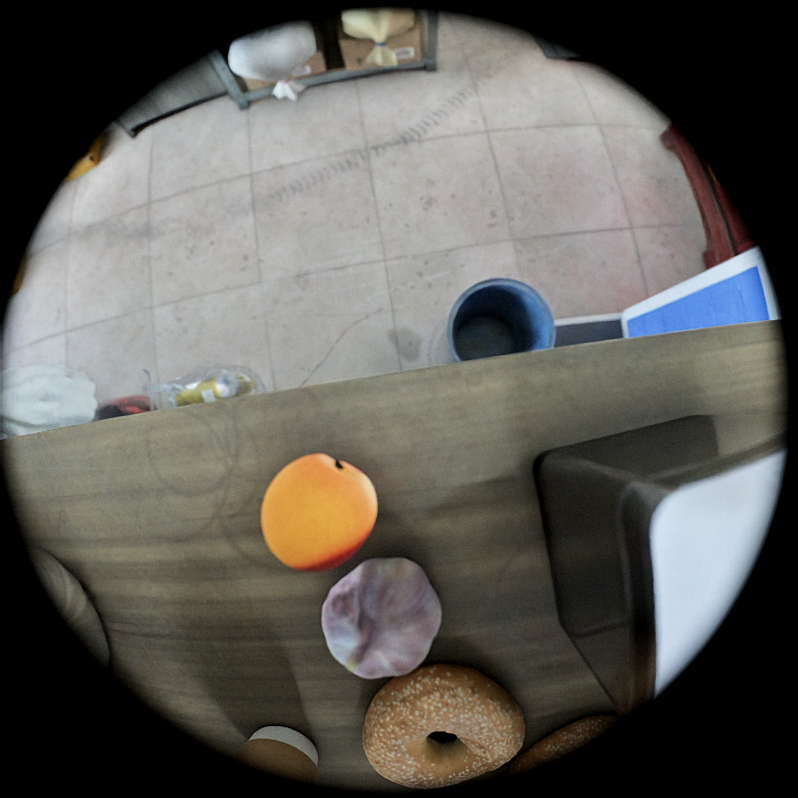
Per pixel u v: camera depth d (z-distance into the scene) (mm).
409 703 154
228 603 184
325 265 1193
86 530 191
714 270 603
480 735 148
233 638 184
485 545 177
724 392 170
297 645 181
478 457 178
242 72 951
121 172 1258
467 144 1173
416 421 180
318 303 1192
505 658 175
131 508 189
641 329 871
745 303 531
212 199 1226
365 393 182
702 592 62
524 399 177
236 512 185
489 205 1164
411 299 1173
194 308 1219
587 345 176
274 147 1216
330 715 179
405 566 158
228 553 185
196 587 186
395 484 180
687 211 1119
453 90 1181
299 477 140
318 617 181
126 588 188
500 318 1144
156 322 1228
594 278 1137
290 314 1197
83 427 192
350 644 140
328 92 1210
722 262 1022
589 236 1141
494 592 176
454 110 1179
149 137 1255
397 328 1174
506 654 175
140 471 189
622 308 1129
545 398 177
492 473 177
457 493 178
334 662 180
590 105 1148
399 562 161
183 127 1245
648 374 174
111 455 190
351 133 1200
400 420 181
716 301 606
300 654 181
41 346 1263
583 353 176
